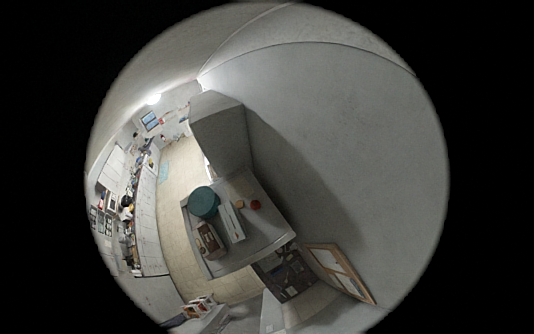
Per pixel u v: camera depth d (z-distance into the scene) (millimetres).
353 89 102
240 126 603
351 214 241
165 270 1202
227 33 96
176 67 244
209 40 109
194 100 736
